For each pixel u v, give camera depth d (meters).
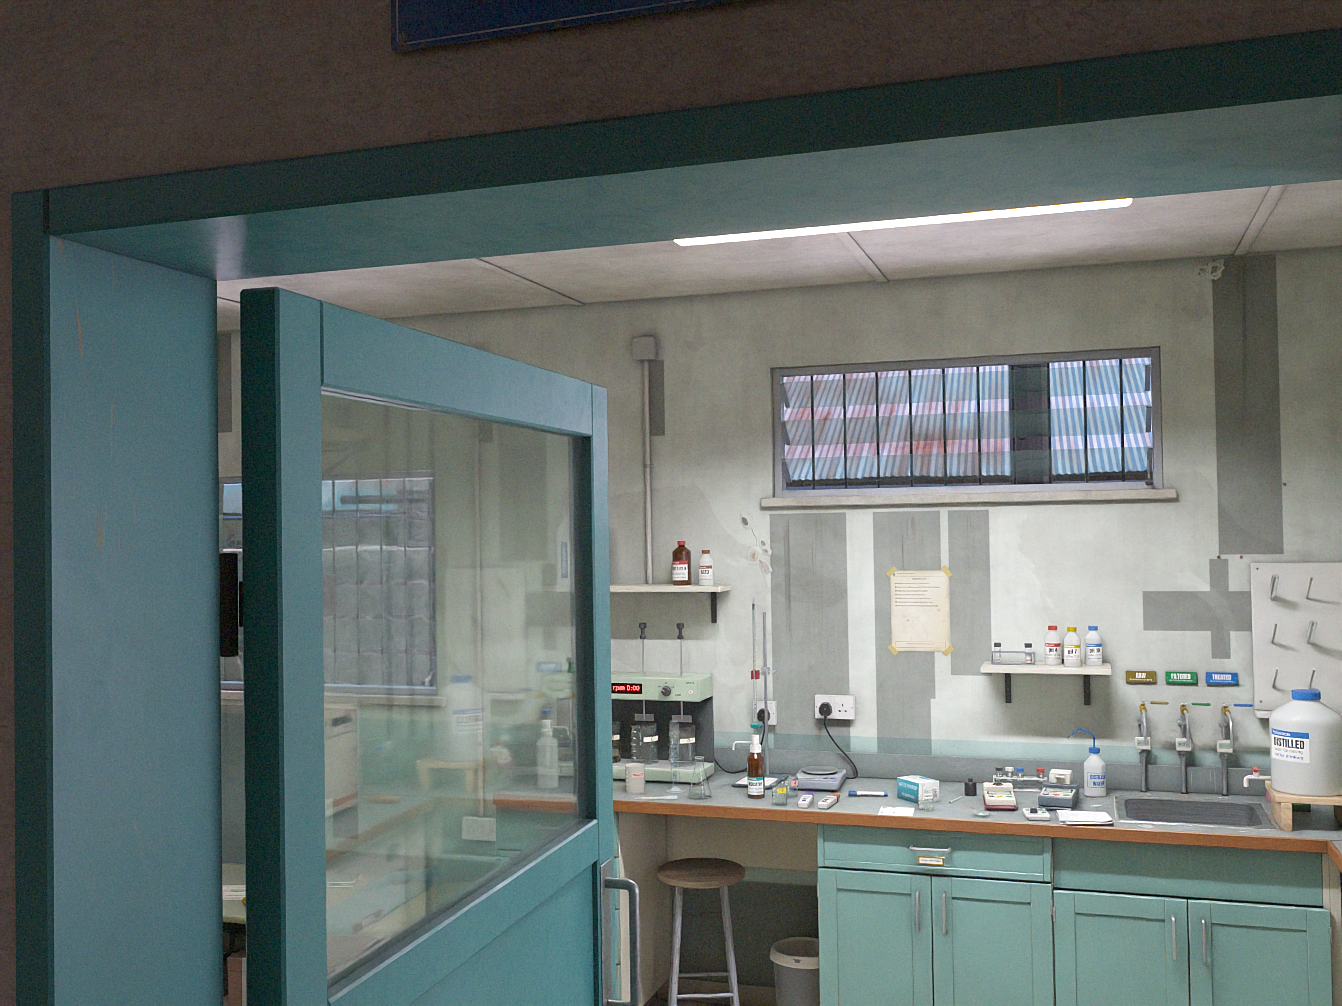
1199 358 4.387
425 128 0.828
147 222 0.891
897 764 4.674
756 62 0.758
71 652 0.931
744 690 4.879
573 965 1.777
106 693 0.963
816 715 4.759
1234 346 4.353
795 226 0.928
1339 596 4.226
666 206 0.864
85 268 0.952
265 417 1.099
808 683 4.801
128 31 0.904
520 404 1.609
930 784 4.277
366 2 0.843
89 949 0.941
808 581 4.807
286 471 1.105
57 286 0.926
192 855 1.051
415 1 0.824
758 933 4.848
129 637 0.987
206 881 1.067
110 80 0.908
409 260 1.024
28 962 0.913
